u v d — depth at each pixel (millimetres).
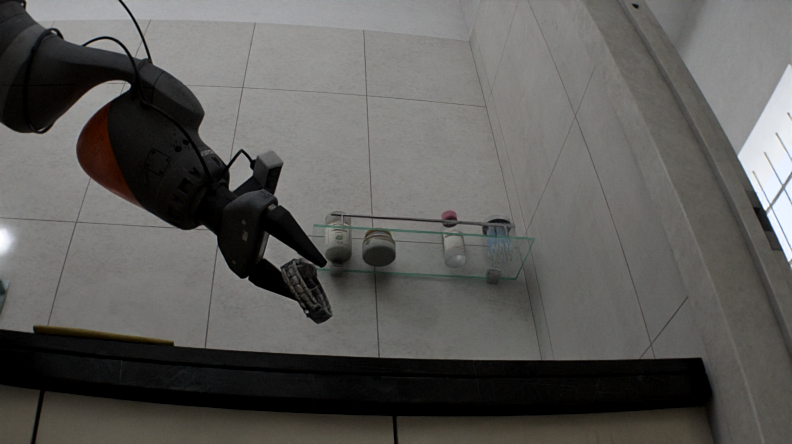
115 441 564
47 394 578
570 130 1139
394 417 710
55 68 726
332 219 1268
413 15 1929
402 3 1967
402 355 1179
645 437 645
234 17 1801
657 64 957
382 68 1714
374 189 1428
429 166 1498
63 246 1212
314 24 1824
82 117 1450
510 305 1283
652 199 825
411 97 1651
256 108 1544
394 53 1767
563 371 666
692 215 745
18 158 1341
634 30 1021
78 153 784
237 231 750
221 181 775
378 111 1597
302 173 1428
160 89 751
